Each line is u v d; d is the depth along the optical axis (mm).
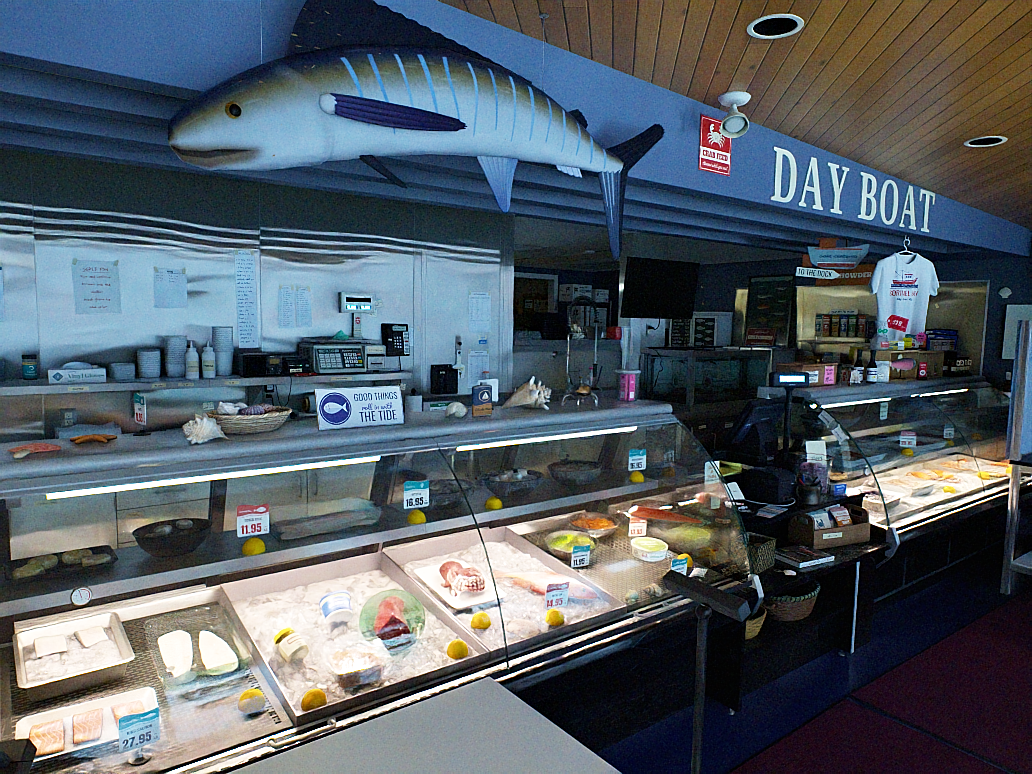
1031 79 2921
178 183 3867
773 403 3764
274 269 4228
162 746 1656
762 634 3091
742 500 3350
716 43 2722
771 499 3308
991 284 6548
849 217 4330
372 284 4626
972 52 2691
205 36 2040
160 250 3843
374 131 2125
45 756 1594
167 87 2015
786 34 2605
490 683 1786
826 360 7747
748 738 2760
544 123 2508
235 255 4083
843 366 7510
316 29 2052
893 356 4875
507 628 2307
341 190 3602
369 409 2300
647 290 6020
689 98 3338
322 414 2207
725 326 8811
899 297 4941
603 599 2586
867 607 3509
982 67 2825
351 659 1971
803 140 3924
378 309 4668
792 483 3344
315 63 1999
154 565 1965
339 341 4182
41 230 3509
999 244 5832
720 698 2958
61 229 3559
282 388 4323
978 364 6664
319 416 2200
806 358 7912
